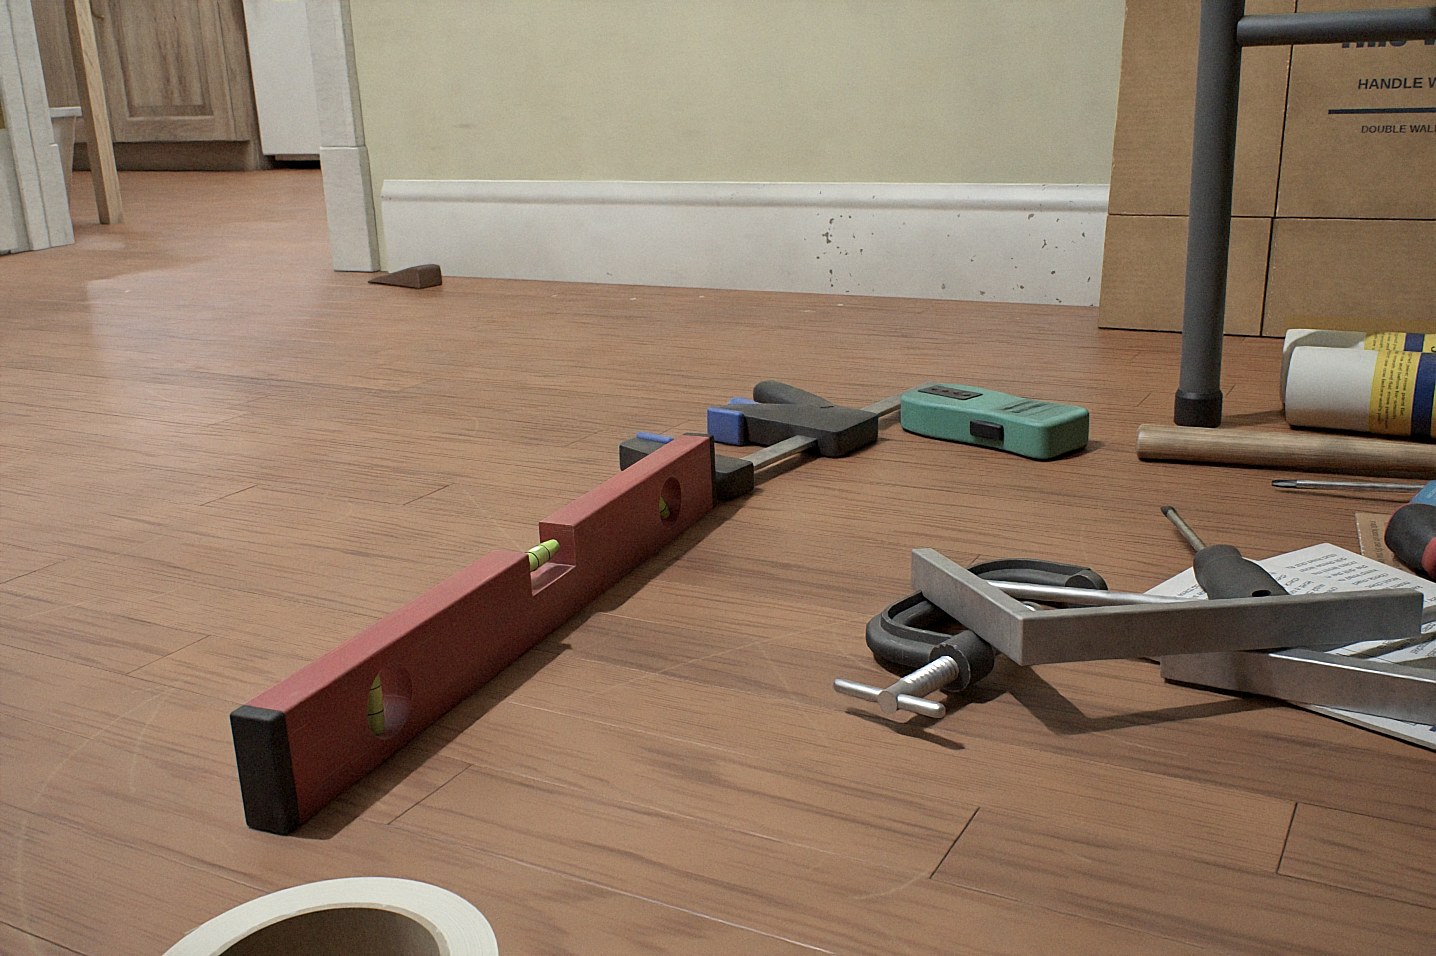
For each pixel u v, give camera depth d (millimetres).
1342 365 1056
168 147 4848
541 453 1110
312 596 824
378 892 479
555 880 527
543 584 749
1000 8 1615
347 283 2059
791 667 702
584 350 1505
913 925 491
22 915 518
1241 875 512
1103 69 1579
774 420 1087
